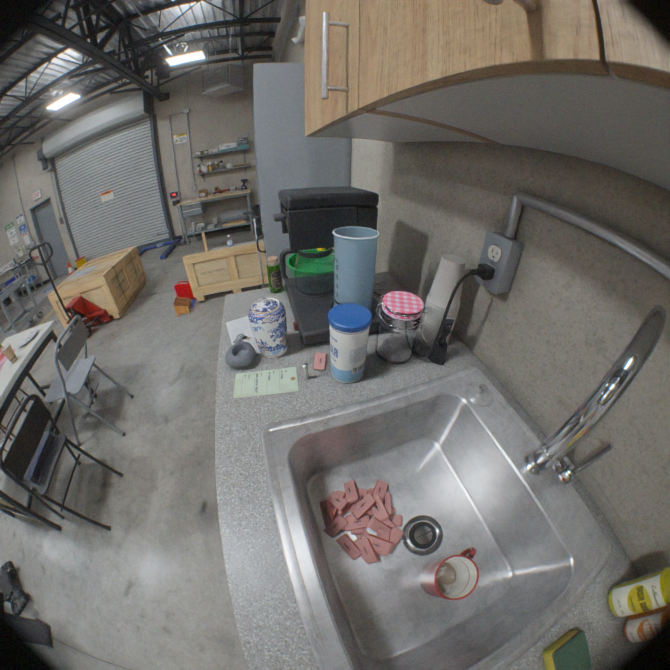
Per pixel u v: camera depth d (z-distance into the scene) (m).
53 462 0.577
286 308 0.745
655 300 0.159
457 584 0.283
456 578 0.299
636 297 0.191
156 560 0.686
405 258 0.830
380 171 0.840
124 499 0.890
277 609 0.190
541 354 0.390
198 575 0.687
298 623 0.176
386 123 0.368
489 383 0.499
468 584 0.254
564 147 0.199
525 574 0.248
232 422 0.429
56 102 1.170
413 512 0.434
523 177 0.336
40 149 1.887
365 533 0.398
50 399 0.839
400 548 0.373
